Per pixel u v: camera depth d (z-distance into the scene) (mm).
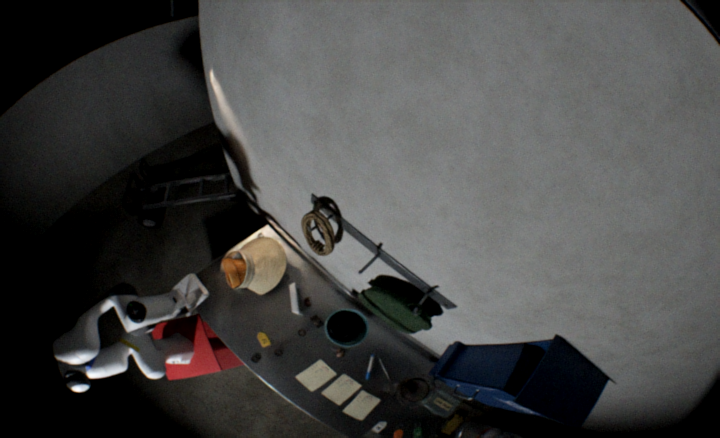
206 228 1761
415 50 185
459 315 452
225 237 1766
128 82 1005
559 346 255
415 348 834
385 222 413
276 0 221
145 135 1520
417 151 271
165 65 1205
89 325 224
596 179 138
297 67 301
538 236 219
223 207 1935
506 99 163
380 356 788
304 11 217
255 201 1017
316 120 357
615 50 63
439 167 264
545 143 161
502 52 136
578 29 76
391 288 593
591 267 179
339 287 897
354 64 241
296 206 667
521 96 151
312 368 700
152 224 1540
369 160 338
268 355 692
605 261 161
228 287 823
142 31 763
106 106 949
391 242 443
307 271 965
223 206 1941
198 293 644
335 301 909
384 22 179
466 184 253
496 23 119
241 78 428
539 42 108
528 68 130
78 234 1151
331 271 875
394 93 237
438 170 268
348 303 915
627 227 127
